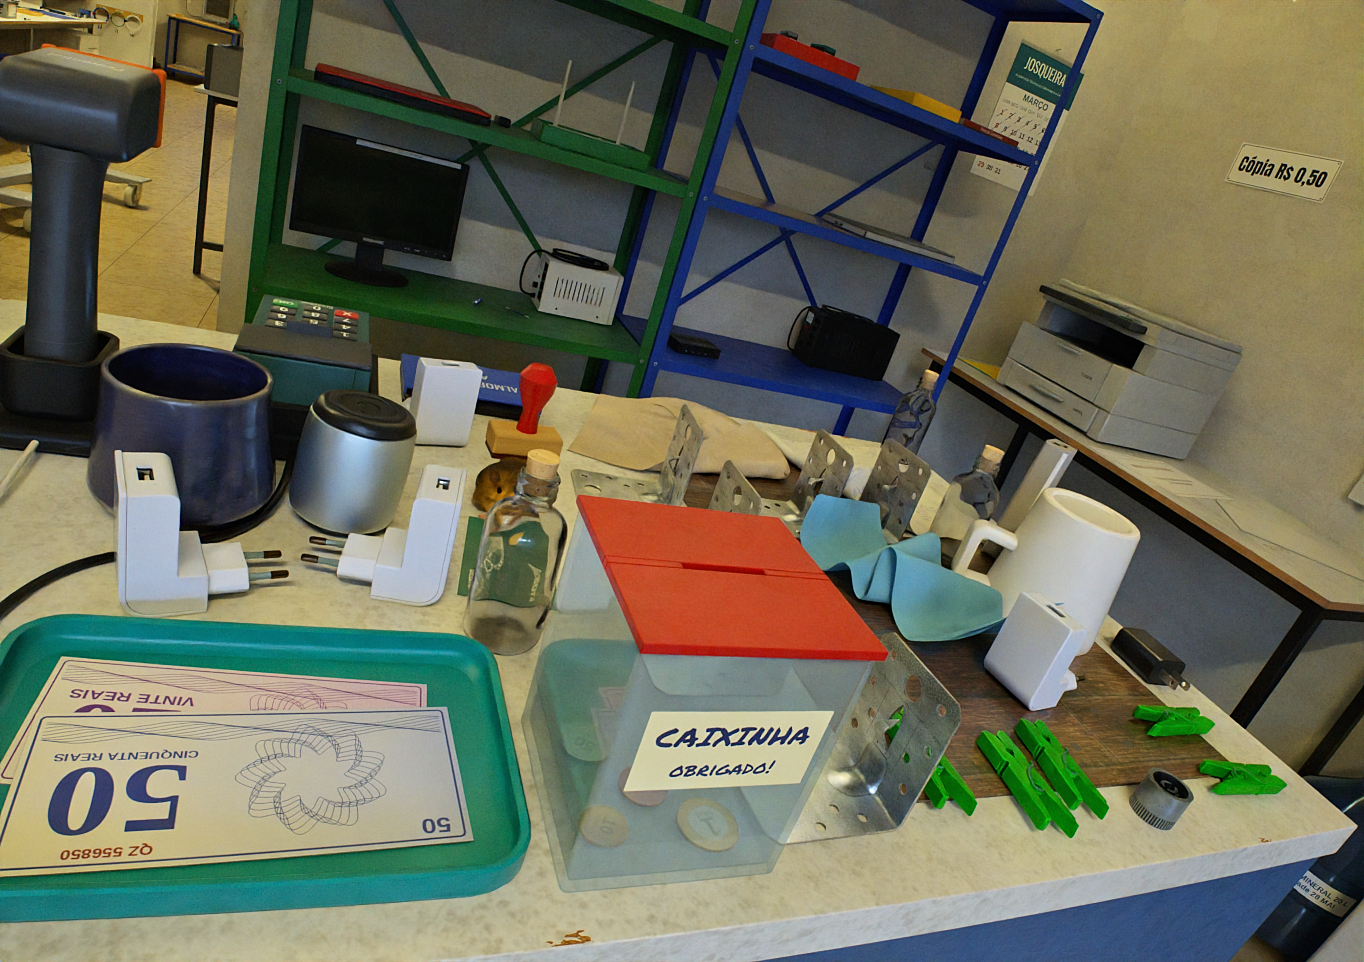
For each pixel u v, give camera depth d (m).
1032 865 0.372
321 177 1.785
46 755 0.264
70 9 6.459
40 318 0.414
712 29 1.725
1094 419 2.092
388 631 0.361
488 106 2.009
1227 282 2.289
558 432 0.667
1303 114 2.123
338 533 0.445
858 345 2.503
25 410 0.421
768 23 2.128
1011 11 2.284
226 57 3.202
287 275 1.777
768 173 2.329
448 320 1.844
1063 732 0.481
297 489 0.428
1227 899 0.476
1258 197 2.224
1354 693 1.881
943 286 2.708
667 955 0.291
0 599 0.324
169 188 4.805
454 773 0.315
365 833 0.279
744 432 0.755
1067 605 0.560
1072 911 0.402
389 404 0.450
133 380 0.405
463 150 2.040
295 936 0.244
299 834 0.270
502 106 2.020
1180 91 2.478
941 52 2.317
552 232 2.212
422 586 0.404
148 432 0.365
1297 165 2.126
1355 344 1.962
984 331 2.855
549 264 2.064
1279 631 2.060
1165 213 2.493
